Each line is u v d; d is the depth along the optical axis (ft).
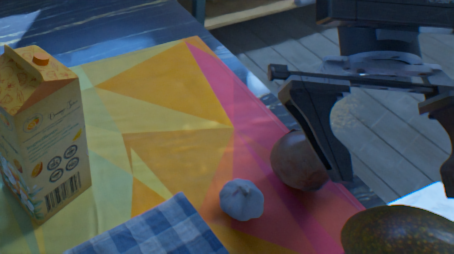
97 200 1.847
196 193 1.835
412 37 1.091
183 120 2.200
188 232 1.675
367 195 1.762
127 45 2.810
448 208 2.662
